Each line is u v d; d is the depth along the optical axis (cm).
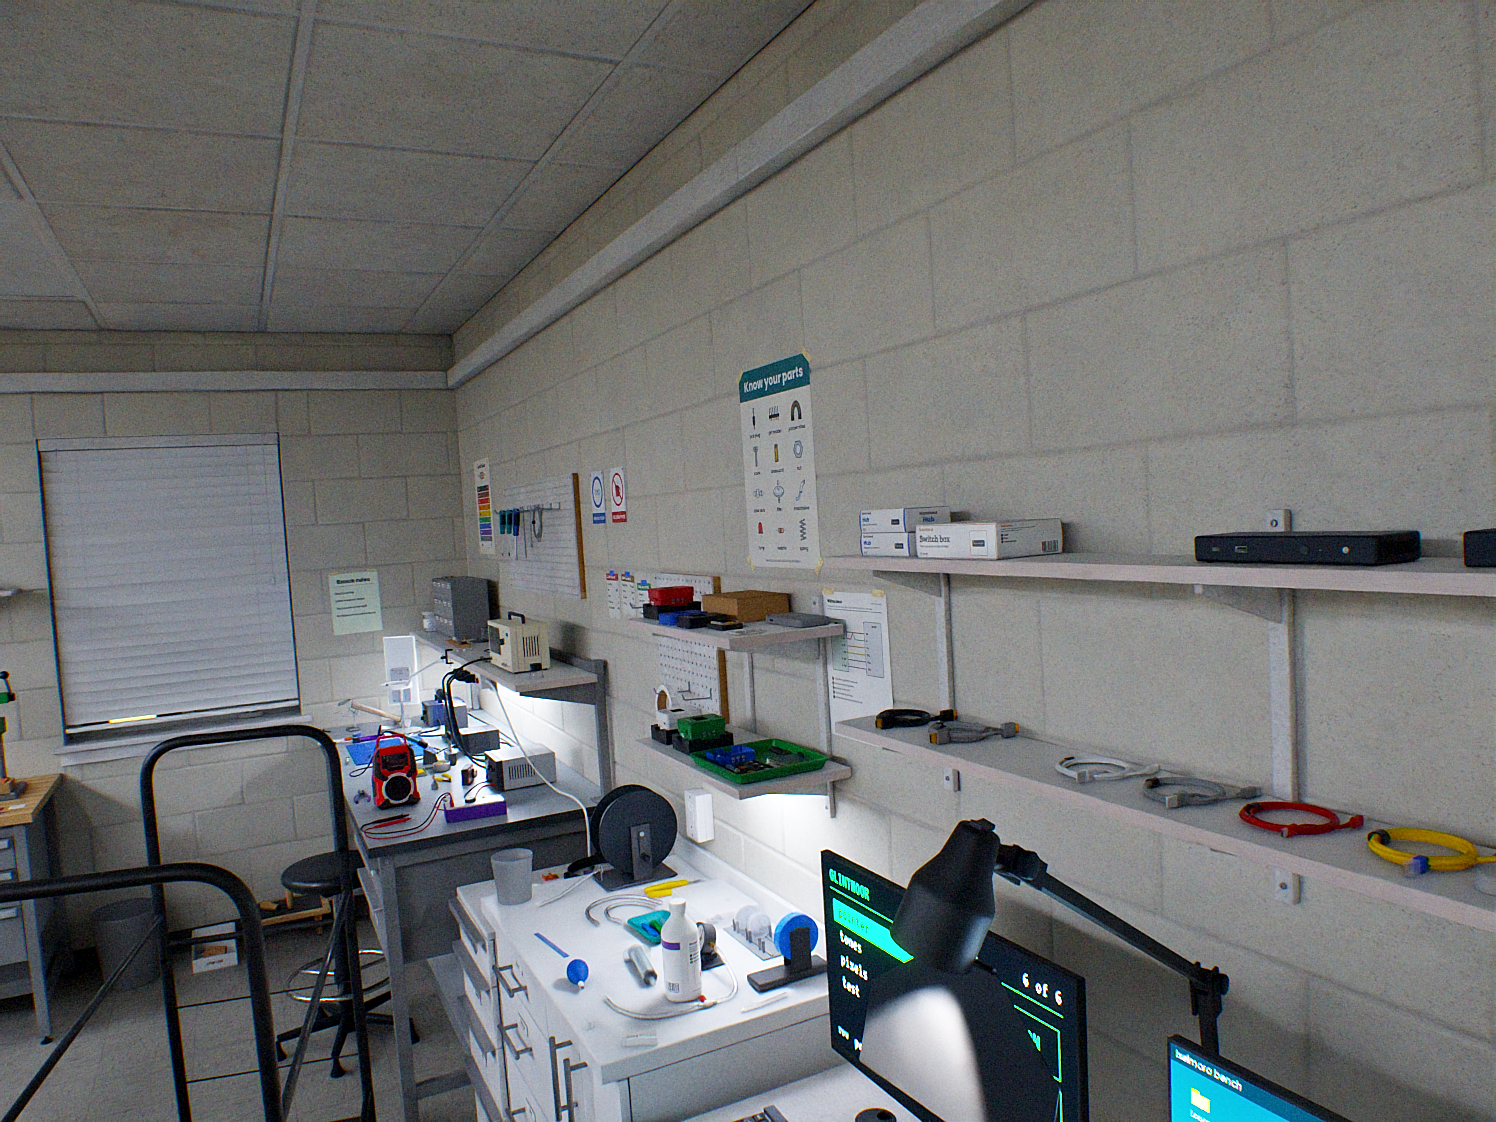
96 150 225.7
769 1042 182.9
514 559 372.2
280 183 259.5
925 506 166.0
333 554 459.2
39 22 167.5
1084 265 131.6
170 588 431.9
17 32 170.0
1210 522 117.6
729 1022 180.0
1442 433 93.5
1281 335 107.6
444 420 481.2
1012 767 130.9
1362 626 102.1
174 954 429.9
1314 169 102.5
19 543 403.0
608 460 300.0
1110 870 135.5
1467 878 84.4
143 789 260.6
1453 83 89.7
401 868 289.9
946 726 153.7
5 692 384.0
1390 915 101.2
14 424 401.3
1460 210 90.3
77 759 412.1
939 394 160.5
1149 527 126.1
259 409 443.9
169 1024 263.6
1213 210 113.7
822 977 195.4
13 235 283.9
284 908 429.8
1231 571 97.3
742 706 232.3
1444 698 95.1
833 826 200.0
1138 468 126.4
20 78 187.2
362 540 465.0
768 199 203.9
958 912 71.9
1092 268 130.4
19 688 403.4
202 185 254.7
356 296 389.4
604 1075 168.3
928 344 162.0
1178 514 121.6
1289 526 108.2
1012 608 149.2
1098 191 128.4
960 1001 76.7
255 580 447.4
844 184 179.4
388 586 470.6
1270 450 109.9
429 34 186.3
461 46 190.8
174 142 225.3
